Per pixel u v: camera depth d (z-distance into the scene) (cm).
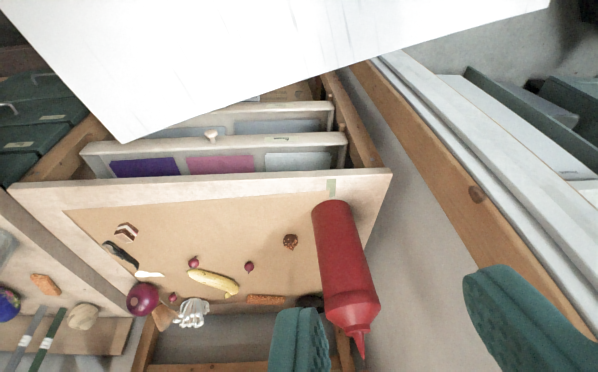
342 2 22.4
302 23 23.5
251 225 48.2
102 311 76.9
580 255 19.4
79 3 20.4
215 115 67.6
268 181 40.2
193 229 47.8
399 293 50.6
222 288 60.5
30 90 76.8
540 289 19.6
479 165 30.2
